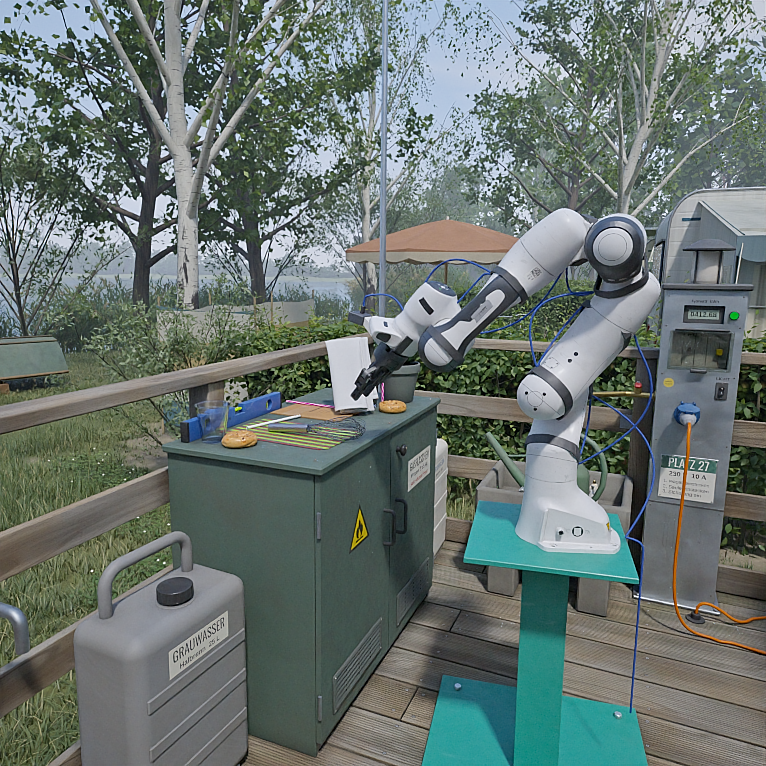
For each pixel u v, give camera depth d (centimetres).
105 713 121.2
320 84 1476.6
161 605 129.1
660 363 214.1
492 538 137.9
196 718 131.3
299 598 146.9
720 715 169.6
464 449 427.1
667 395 214.8
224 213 1228.7
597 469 402.3
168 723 124.4
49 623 293.4
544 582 137.7
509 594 227.8
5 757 214.4
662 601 224.7
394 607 191.5
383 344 144.5
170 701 124.3
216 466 150.4
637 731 161.2
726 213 569.5
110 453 575.5
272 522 146.5
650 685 181.0
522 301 127.2
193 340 475.5
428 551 219.6
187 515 156.5
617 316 120.8
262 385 498.7
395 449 181.6
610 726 162.8
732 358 205.4
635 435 234.3
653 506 222.4
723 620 215.5
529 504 136.7
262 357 195.4
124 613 126.5
